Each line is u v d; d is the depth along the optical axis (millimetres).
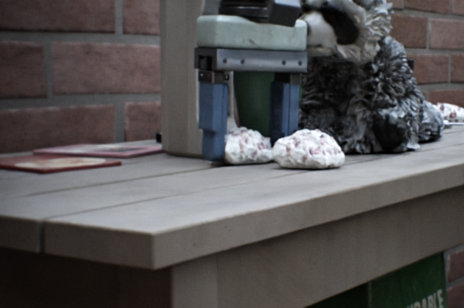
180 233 520
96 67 1098
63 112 1056
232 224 561
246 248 622
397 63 968
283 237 661
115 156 919
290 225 617
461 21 2035
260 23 827
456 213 930
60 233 538
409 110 1002
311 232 693
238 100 1217
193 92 908
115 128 1129
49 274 618
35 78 1018
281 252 659
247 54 824
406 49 1810
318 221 648
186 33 911
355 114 959
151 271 552
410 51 1825
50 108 1040
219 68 810
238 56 819
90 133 1093
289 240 668
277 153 810
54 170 789
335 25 927
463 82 2057
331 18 929
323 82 976
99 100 1106
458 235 937
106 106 1115
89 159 862
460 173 864
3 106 985
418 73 1853
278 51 841
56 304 616
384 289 1192
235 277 613
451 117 1444
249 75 1191
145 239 503
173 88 933
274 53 839
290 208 616
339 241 730
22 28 999
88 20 1081
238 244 568
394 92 975
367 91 960
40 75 1024
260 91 1190
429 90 1907
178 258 519
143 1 1162
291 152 808
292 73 861
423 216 863
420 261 1281
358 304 1163
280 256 658
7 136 988
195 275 561
